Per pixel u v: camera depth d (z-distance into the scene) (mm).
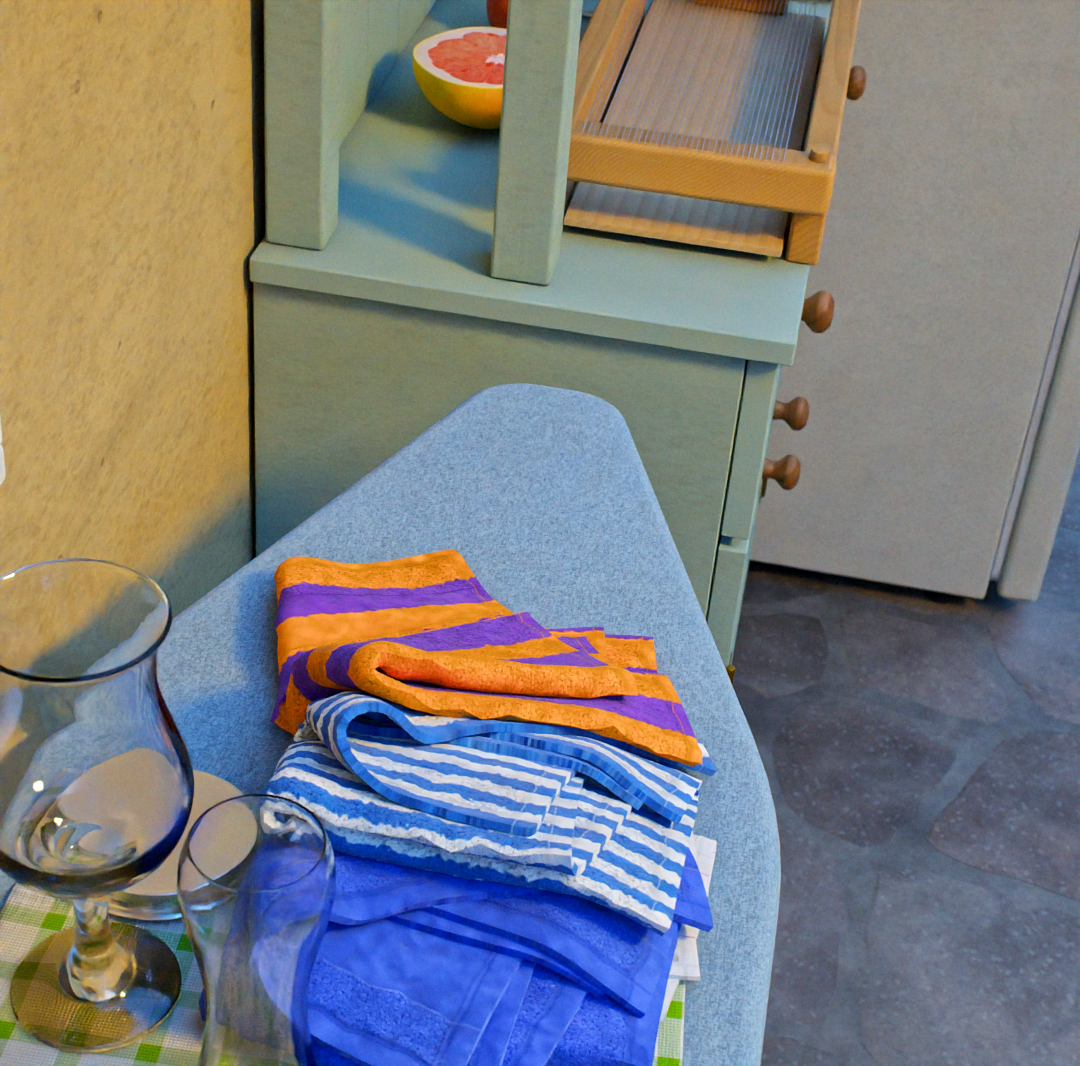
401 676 870
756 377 1274
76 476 1049
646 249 1335
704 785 931
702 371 1277
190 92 1132
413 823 794
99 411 1069
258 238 1320
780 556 2490
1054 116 2110
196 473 1267
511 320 1274
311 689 919
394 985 781
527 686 892
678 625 1031
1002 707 2356
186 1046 785
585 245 1334
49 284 968
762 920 864
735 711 979
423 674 871
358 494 1111
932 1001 1971
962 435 2343
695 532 1347
